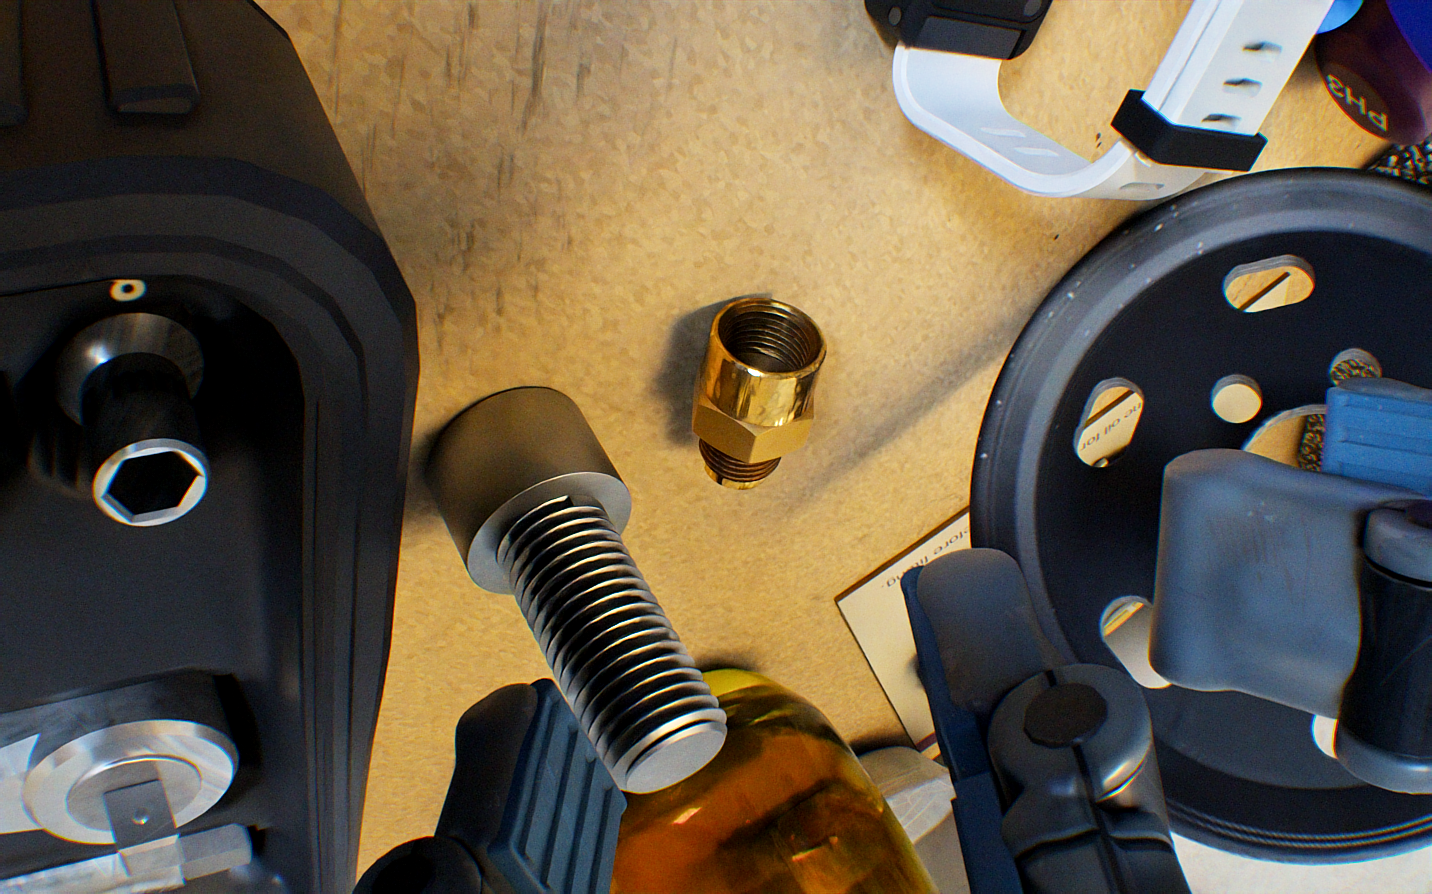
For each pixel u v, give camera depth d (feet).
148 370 0.357
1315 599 0.315
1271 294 1.053
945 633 0.374
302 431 0.367
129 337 0.360
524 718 0.422
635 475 0.741
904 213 0.687
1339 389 0.480
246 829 0.633
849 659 1.163
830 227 0.662
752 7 0.519
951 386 0.865
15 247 0.255
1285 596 0.324
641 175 0.561
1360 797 0.615
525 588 0.579
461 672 0.808
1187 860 1.487
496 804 0.383
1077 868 0.276
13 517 0.372
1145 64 0.698
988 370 0.877
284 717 0.516
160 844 0.477
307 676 0.458
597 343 0.633
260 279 0.300
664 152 0.558
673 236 0.603
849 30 0.558
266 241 0.297
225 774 0.533
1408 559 0.278
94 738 0.463
